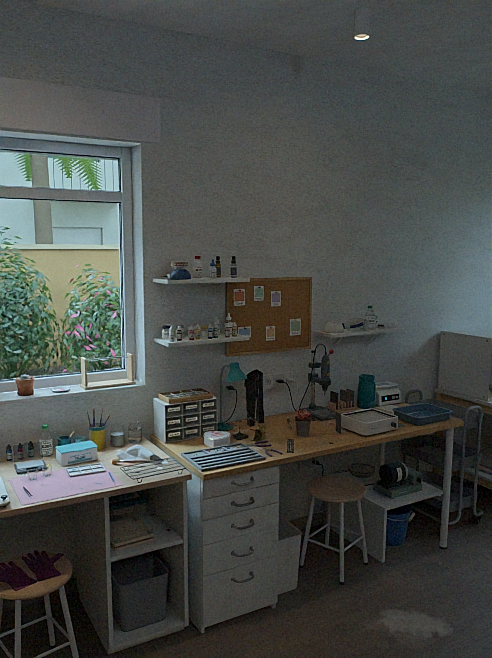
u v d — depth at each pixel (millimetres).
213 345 3149
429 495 3328
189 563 2669
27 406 2704
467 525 3640
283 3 2518
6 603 2748
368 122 3489
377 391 3546
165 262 2957
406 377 3896
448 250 3953
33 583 2187
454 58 3224
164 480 2406
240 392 3268
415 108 3660
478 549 3344
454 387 3883
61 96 2605
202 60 2927
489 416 4379
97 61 2676
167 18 2688
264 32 2860
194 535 2599
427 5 2524
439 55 3177
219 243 3095
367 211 3565
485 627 2643
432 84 3707
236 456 2646
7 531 2724
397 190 3665
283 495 3503
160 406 2876
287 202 3274
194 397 2908
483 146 4005
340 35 2894
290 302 3347
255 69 3078
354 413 3146
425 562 3206
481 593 2910
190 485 2601
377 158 3555
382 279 3689
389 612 2759
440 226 3889
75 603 2819
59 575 2245
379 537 3211
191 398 2900
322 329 3500
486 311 4220
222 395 3213
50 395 2737
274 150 3193
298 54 3183
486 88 3815
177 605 2646
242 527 2572
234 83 3028
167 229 2942
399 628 2640
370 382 3465
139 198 2885
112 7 2563
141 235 2892
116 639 2471
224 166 3056
